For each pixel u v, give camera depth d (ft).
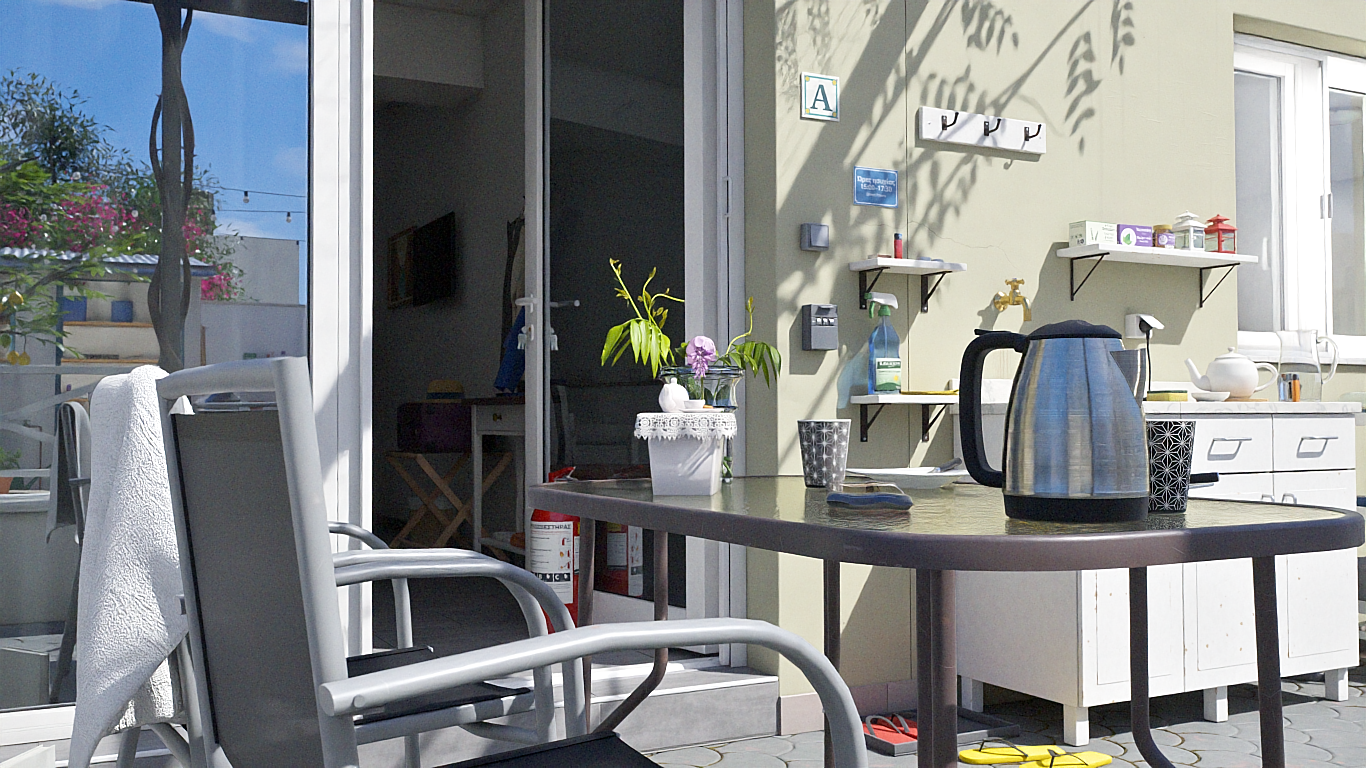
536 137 13.747
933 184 11.462
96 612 4.210
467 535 20.621
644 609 11.969
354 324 9.583
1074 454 4.242
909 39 11.372
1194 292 13.046
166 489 4.221
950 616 4.066
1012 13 11.960
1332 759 9.747
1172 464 4.630
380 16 19.283
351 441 9.552
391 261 25.035
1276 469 11.202
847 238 10.998
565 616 4.691
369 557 4.706
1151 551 3.872
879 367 10.782
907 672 11.193
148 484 4.228
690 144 11.456
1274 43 14.227
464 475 20.790
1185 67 13.063
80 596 4.482
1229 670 10.853
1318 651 11.406
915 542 3.830
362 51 9.593
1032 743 10.256
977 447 4.667
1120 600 10.256
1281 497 11.225
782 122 10.709
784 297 10.677
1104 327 4.383
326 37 9.538
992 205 11.786
